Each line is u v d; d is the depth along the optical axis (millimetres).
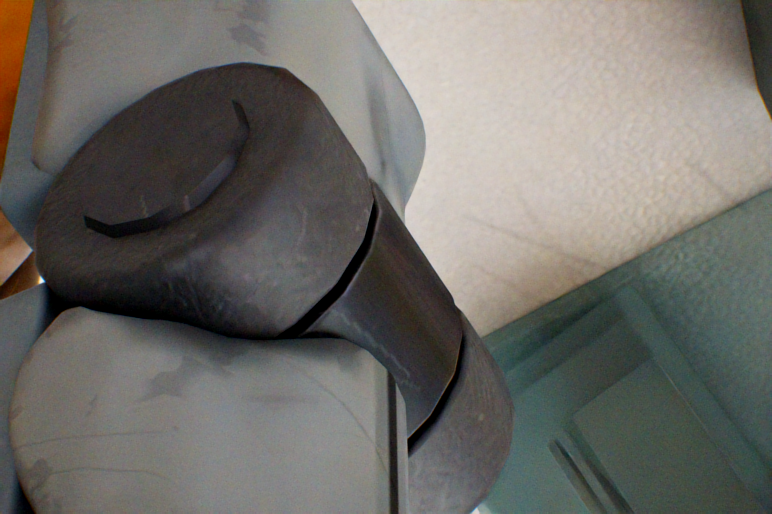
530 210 359
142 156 90
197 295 85
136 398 82
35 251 91
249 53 97
